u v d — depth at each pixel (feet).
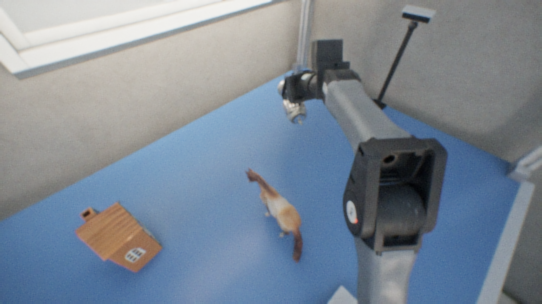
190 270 1.768
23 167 2.198
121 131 2.653
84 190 2.273
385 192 0.854
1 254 1.873
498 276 1.741
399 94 3.273
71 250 1.884
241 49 3.191
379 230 0.816
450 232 1.954
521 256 3.215
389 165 0.890
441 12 2.473
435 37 2.621
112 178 2.367
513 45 2.217
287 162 2.490
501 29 2.220
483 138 2.794
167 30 2.385
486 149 2.833
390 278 0.880
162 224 2.023
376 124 0.910
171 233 1.967
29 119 2.026
